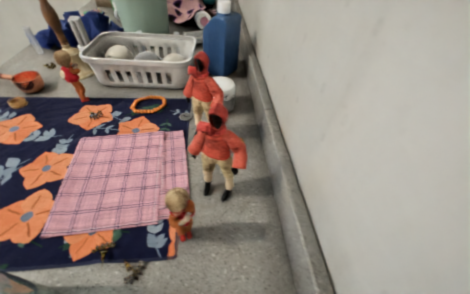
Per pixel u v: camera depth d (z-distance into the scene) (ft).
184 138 1.325
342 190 0.622
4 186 1.028
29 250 0.848
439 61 0.354
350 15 0.577
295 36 0.954
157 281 0.809
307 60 0.838
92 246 0.875
